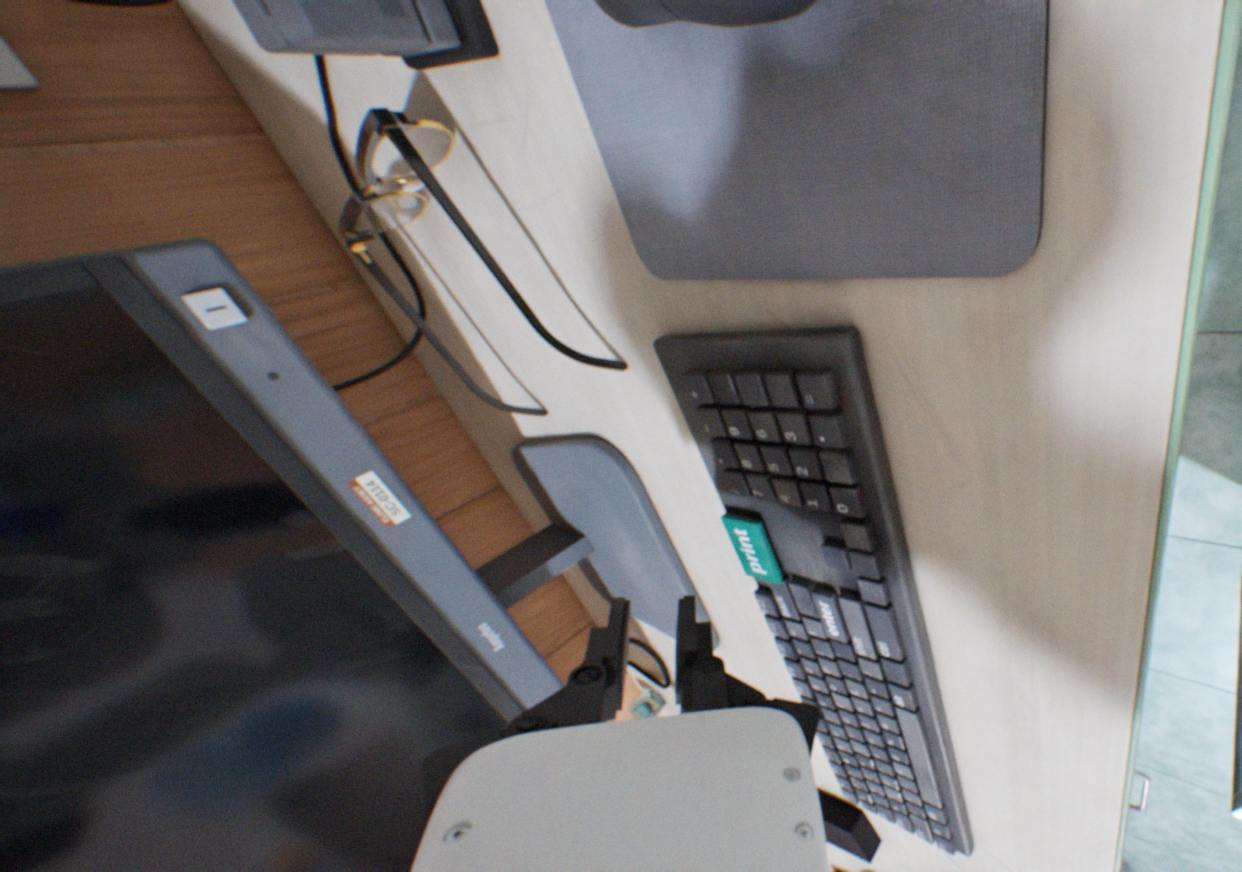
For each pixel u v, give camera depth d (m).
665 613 0.468
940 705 0.326
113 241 0.334
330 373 0.424
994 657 0.282
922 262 0.177
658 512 0.390
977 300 0.179
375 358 0.445
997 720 0.313
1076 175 0.145
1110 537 0.204
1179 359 0.158
